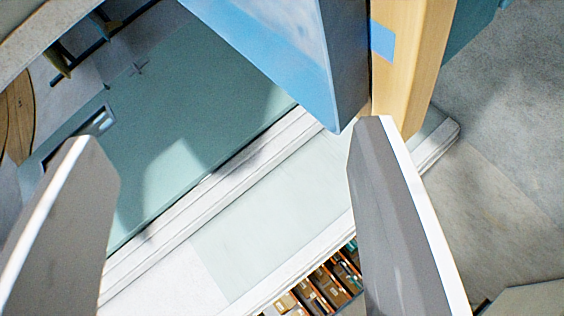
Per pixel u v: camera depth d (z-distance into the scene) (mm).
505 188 1316
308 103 223
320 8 116
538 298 1308
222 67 1659
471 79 1105
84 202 71
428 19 122
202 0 317
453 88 1233
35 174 1697
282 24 233
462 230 1993
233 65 1646
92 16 1911
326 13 121
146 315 1341
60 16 521
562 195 996
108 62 2212
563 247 1135
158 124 1601
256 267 1326
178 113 1598
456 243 2213
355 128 71
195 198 1412
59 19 524
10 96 2452
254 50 261
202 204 1406
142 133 1603
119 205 1454
